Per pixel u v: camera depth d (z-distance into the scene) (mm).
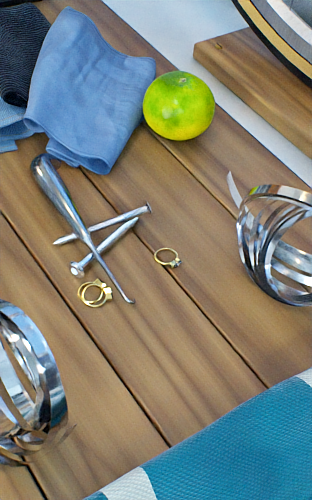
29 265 593
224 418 458
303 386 484
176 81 683
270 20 759
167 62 807
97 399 514
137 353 543
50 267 593
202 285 592
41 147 693
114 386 522
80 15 745
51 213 635
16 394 436
